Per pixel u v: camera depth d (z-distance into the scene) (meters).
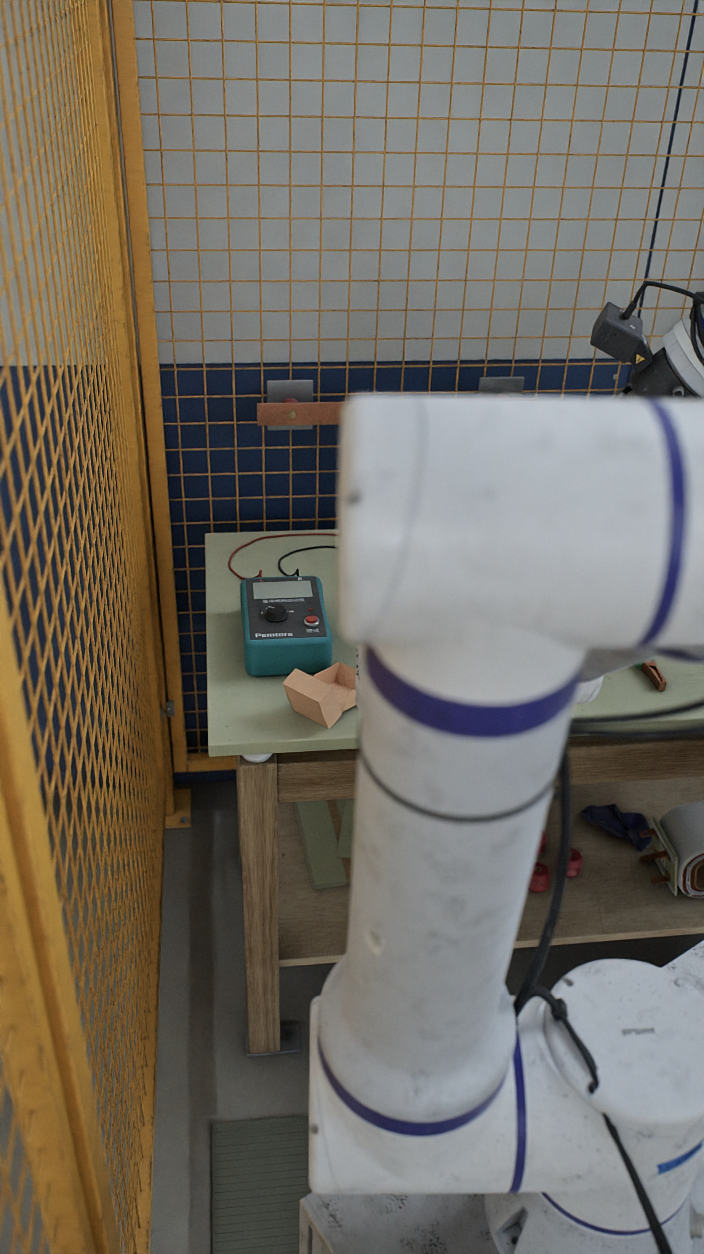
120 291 1.662
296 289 1.837
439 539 0.448
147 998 1.716
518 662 0.490
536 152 1.759
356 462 0.449
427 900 0.621
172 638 2.088
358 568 0.452
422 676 0.508
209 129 1.680
